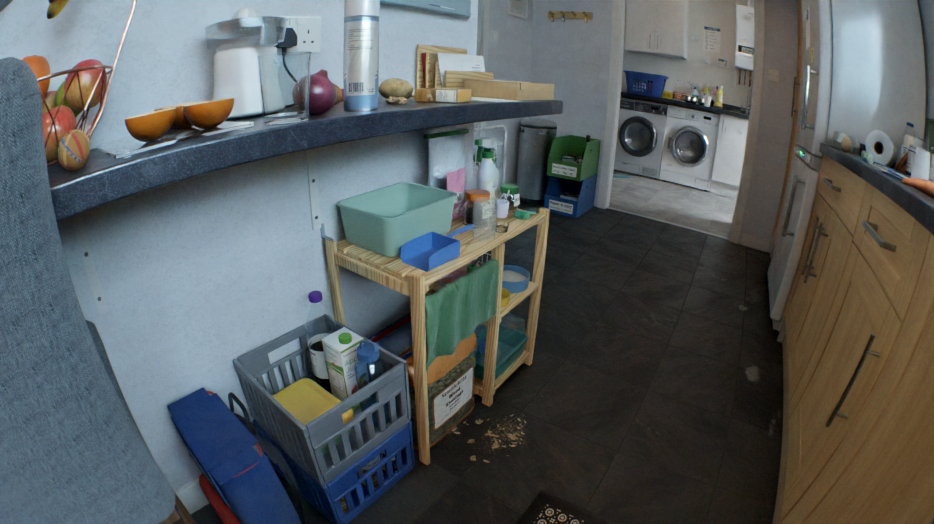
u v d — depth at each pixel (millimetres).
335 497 802
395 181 1186
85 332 226
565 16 2927
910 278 409
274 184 869
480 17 2593
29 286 162
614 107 2962
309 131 530
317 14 820
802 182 1385
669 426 1177
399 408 972
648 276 2178
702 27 3909
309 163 925
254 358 893
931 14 537
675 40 3918
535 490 989
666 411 1242
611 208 3289
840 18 996
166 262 690
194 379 785
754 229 2585
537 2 3029
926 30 647
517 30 2970
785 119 2212
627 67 4645
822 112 1210
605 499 945
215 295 803
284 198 901
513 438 1167
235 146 446
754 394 1264
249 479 616
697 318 1776
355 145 1032
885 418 374
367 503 906
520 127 3188
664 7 3845
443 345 974
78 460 207
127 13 474
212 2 611
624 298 1955
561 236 2684
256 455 640
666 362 1488
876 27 880
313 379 1064
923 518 128
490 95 1037
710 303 1902
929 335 303
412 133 1190
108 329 594
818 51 1155
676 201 3629
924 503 147
